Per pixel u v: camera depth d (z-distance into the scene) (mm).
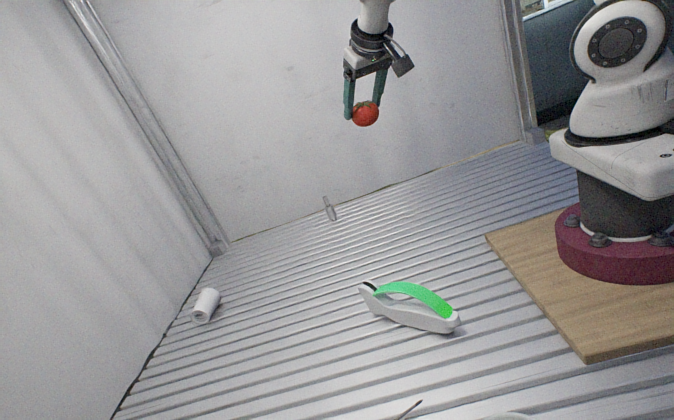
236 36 940
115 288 724
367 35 563
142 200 895
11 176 608
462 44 961
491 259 629
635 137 401
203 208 1091
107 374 650
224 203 1139
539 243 589
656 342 388
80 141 772
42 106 716
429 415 419
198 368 656
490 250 655
